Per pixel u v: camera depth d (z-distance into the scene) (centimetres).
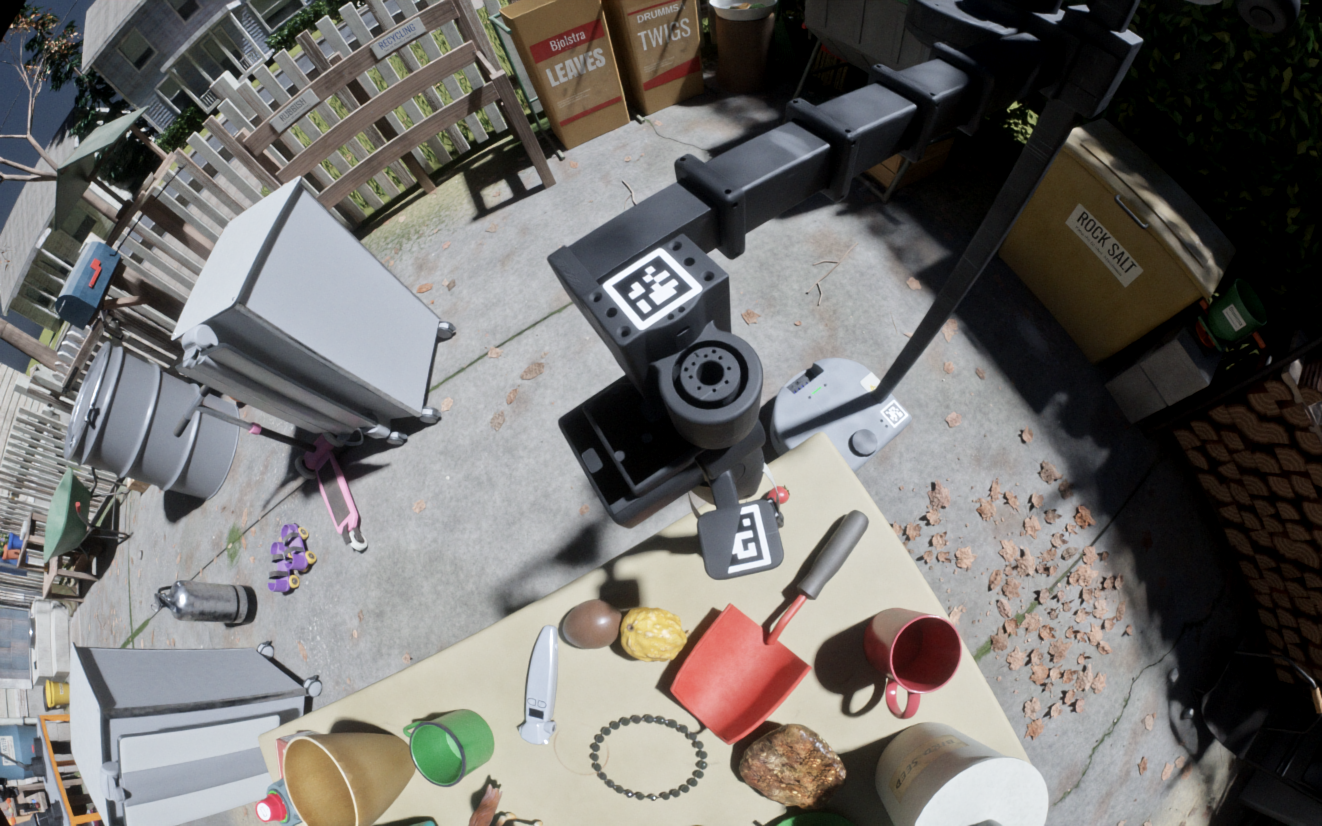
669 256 16.7
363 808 30.4
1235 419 64.0
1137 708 73.5
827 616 45.3
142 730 47.9
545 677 45.3
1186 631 76.2
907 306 134.8
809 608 45.9
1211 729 56.4
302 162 144.3
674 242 17.0
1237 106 41.3
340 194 170.8
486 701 47.1
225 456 161.5
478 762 40.6
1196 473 84.8
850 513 46.8
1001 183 148.8
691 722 43.3
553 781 42.4
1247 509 64.2
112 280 101.8
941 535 107.9
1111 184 74.5
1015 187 40.4
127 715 44.9
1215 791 47.1
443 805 42.1
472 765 39.3
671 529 51.8
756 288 145.9
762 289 145.4
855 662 42.8
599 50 151.2
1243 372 65.6
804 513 49.8
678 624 44.6
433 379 155.5
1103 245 88.5
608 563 51.6
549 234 171.8
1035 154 34.8
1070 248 101.7
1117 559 92.7
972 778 24.1
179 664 78.5
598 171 182.5
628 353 16.2
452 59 147.0
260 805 30.5
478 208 188.6
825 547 45.9
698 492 32.4
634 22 144.8
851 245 146.7
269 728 85.2
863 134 19.8
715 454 21.3
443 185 204.0
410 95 151.1
